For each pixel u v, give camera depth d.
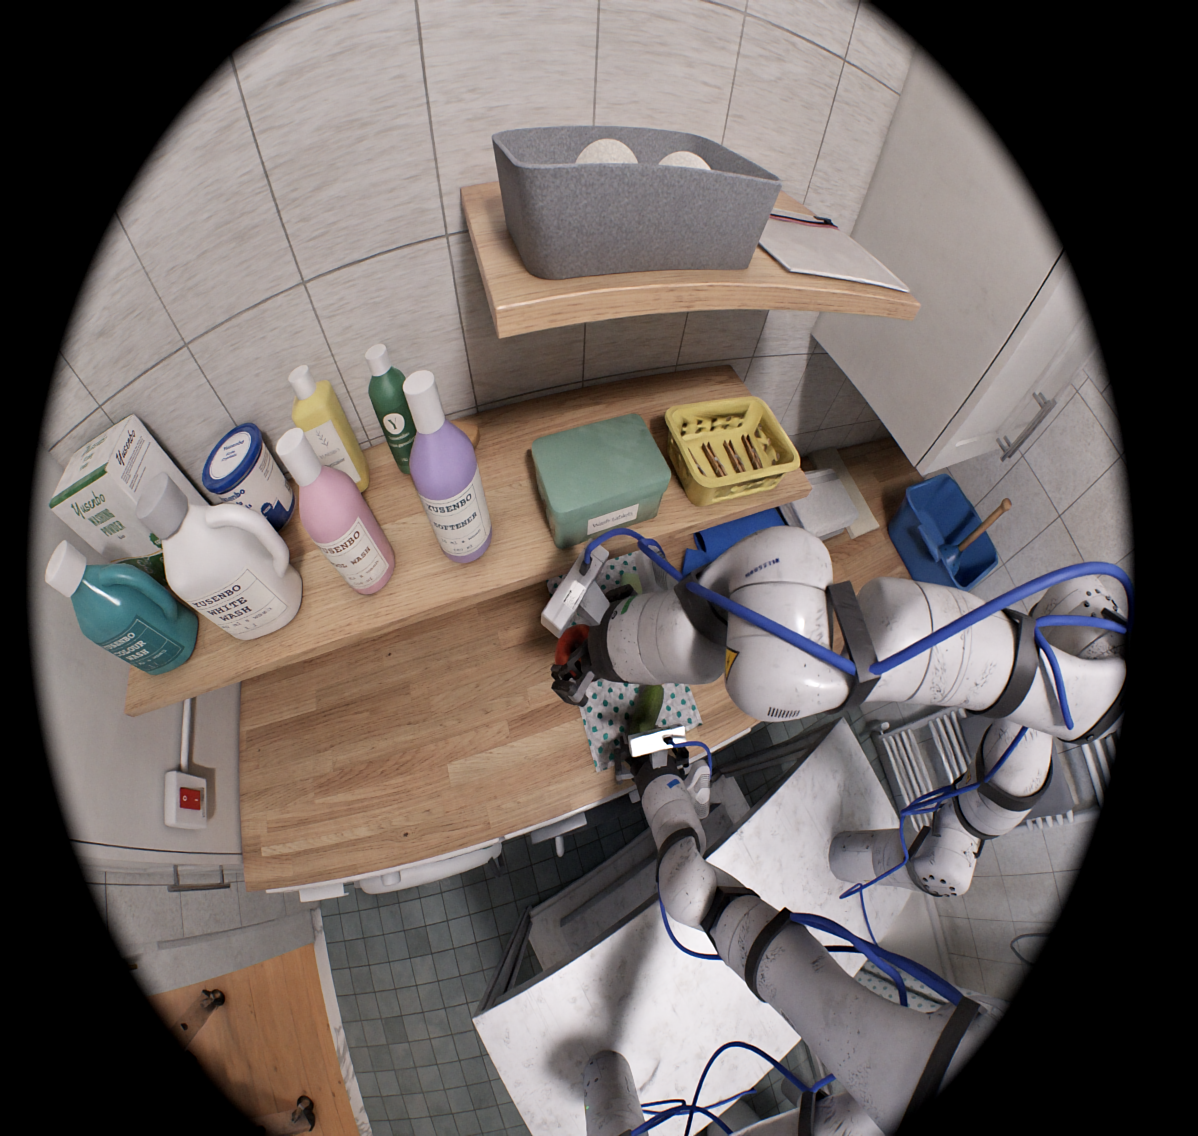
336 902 1.224
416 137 0.298
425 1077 0.958
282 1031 0.933
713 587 0.257
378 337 0.462
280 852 0.589
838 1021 0.168
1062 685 0.129
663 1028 0.509
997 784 0.251
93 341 0.236
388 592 0.477
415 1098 0.911
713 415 0.583
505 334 0.241
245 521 0.333
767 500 0.568
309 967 1.085
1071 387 0.518
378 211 0.343
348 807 0.647
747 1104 0.902
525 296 0.231
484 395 0.606
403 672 0.773
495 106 0.301
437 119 0.292
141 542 0.374
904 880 0.432
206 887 0.463
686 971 0.555
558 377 0.629
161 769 0.434
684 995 0.536
